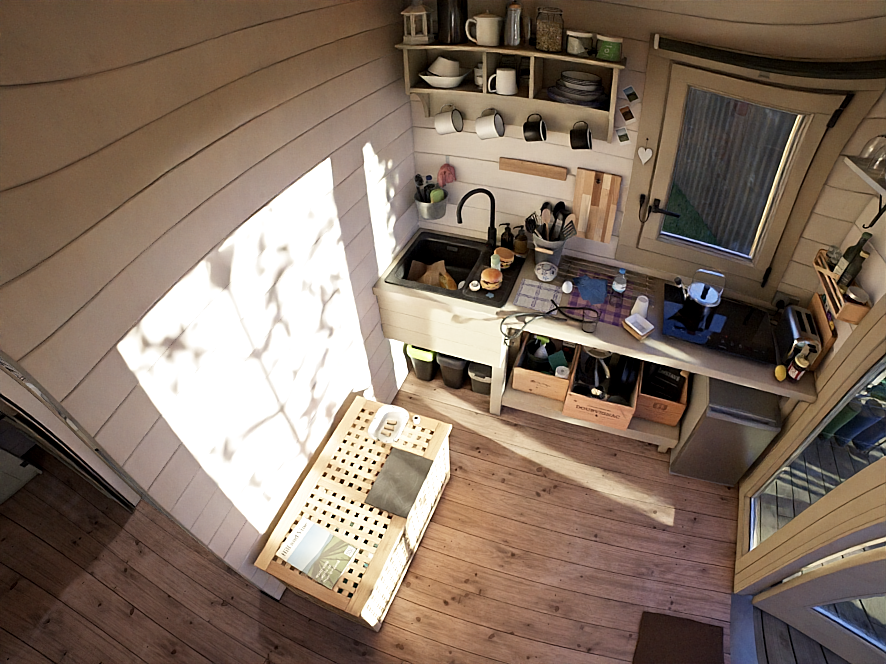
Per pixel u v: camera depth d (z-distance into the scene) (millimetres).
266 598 1972
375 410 2228
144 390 1069
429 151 2285
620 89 1721
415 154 2325
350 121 1702
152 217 976
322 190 1668
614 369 2744
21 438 2480
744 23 1330
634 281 2225
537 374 2548
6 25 616
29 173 669
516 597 1999
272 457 1753
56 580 1945
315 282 1788
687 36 1440
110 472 2082
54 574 1966
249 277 1410
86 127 737
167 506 1202
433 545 2218
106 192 824
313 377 1939
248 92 1150
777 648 1666
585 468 2505
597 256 2345
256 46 1104
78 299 820
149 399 1092
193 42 902
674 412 2376
